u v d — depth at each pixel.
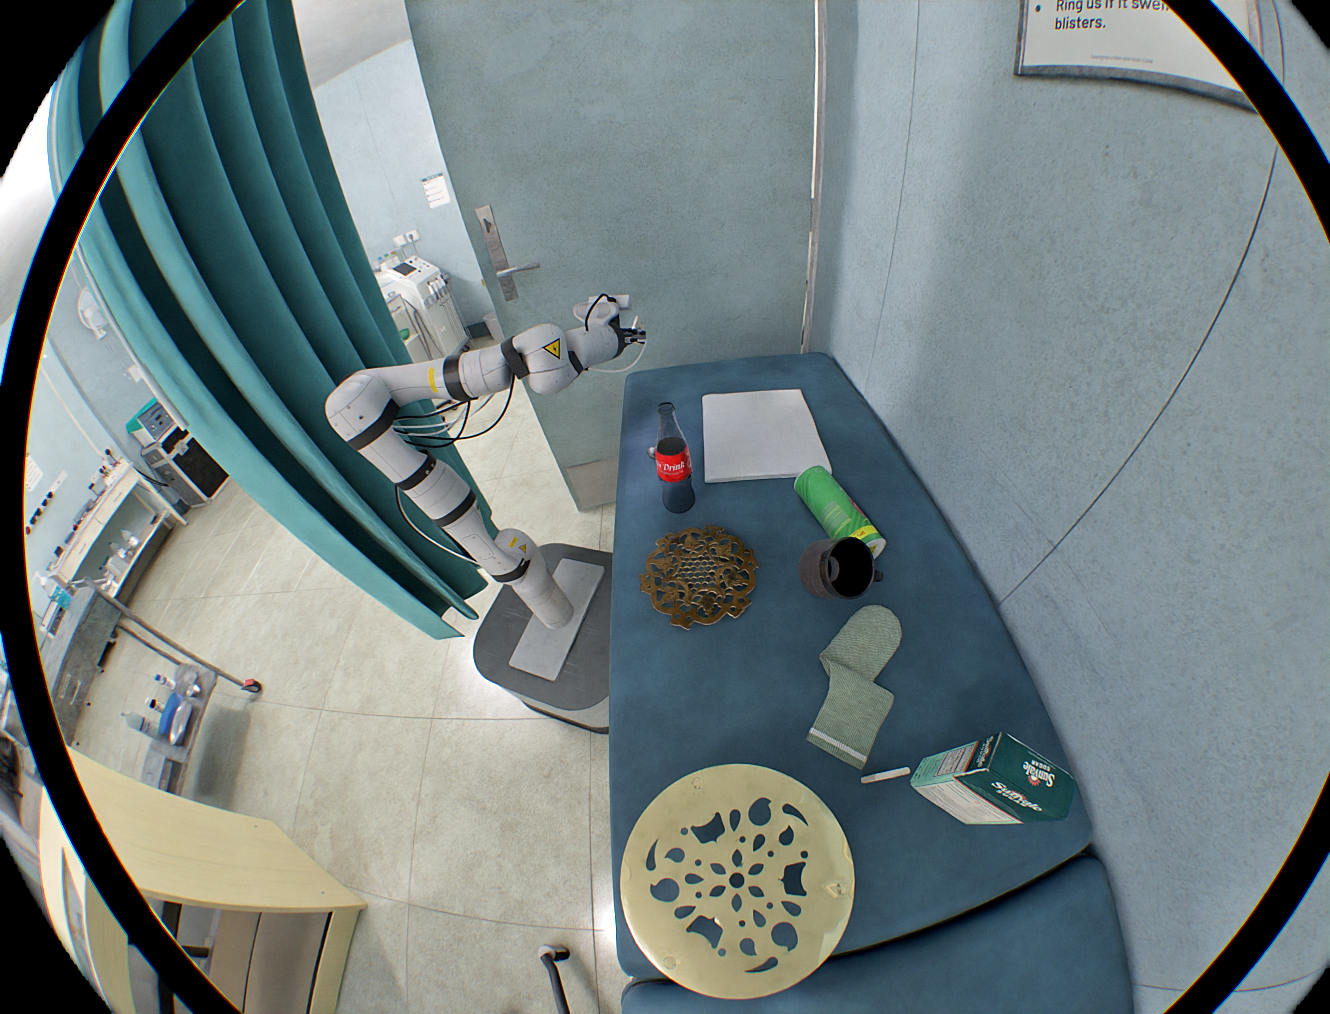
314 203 0.444
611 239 0.931
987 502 0.537
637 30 0.558
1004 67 0.259
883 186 0.618
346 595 1.423
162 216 0.168
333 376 0.595
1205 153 0.107
